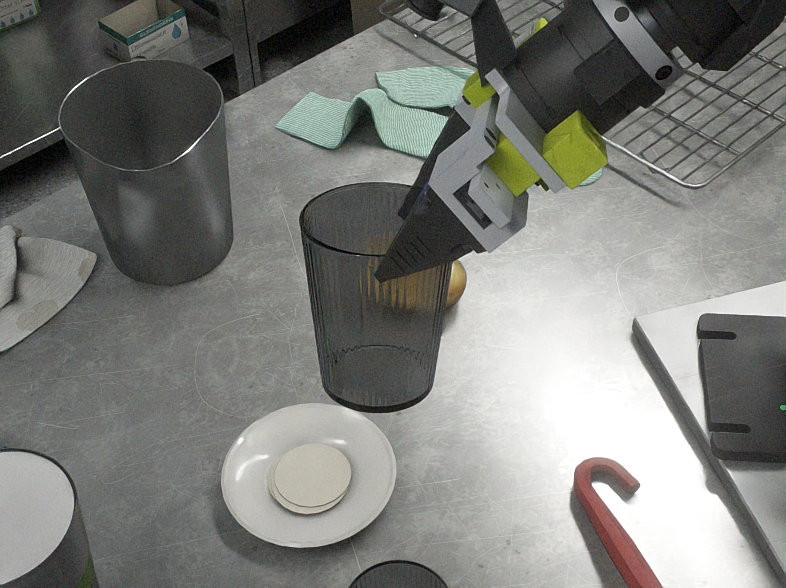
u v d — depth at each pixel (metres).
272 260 0.965
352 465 0.812
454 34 1.187
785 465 0.789
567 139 0.490
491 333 0.902
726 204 0.996
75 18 2.568
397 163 1.048
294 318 0.919
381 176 1.036
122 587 0.757
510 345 0.892
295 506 0.787
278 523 0.771
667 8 0.502
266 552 0.772
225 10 2.433
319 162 1.052
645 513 0.785
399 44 1.178
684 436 0.828
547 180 0.496
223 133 0.893
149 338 0.909
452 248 0.509
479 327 0.906
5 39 2.518
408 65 1.152
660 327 0.879
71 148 0.861
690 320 0.884
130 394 0.870
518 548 0.769
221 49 2.475
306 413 0.834
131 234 0.902
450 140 0.612
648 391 0.857
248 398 0.864
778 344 0.851
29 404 0.866
